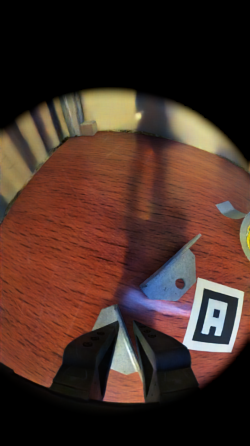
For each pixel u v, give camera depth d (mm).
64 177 219
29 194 214
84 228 176
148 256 156
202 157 223
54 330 134
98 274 154
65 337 131
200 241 157
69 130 266
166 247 158
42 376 113
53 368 117
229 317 119
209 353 108
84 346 58
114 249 163
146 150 233
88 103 205
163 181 197
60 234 176
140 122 249
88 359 51
